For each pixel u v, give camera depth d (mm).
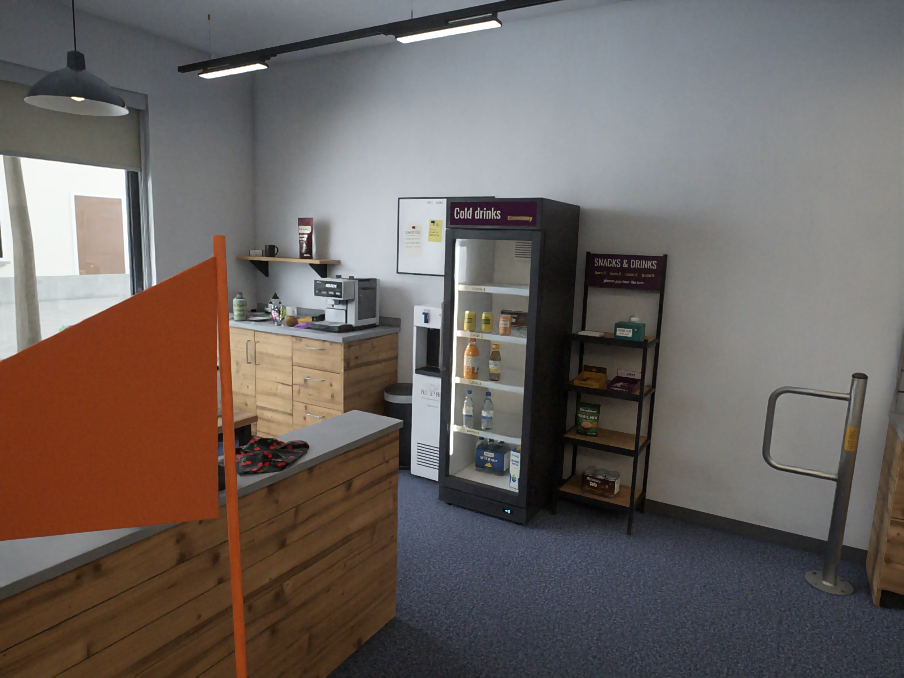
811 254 2847
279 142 4551
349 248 4320
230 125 4480
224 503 1549
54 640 1213
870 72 2641
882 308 2726
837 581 2719
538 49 3418
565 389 3214
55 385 234
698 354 3171
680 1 3005
